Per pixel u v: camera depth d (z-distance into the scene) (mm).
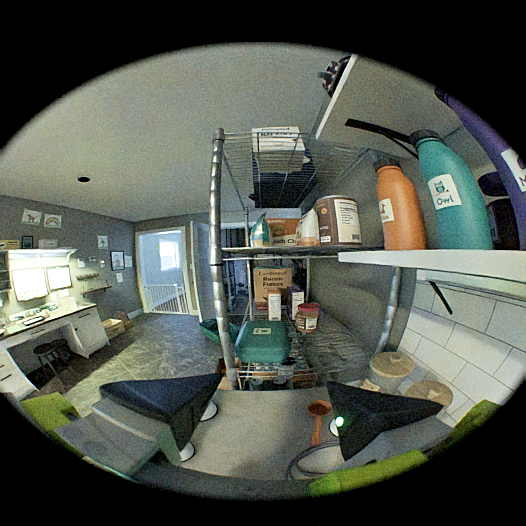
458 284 64
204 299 2514
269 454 118
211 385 58
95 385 768
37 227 894
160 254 4023
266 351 417
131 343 1773
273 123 642
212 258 337
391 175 166
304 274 1334
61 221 1259
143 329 2290
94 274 1964
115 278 2462
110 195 1421
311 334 1265
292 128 379
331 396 59
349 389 55
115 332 2016
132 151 737
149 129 539
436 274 85
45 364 675
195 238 2263
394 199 173
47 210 974
